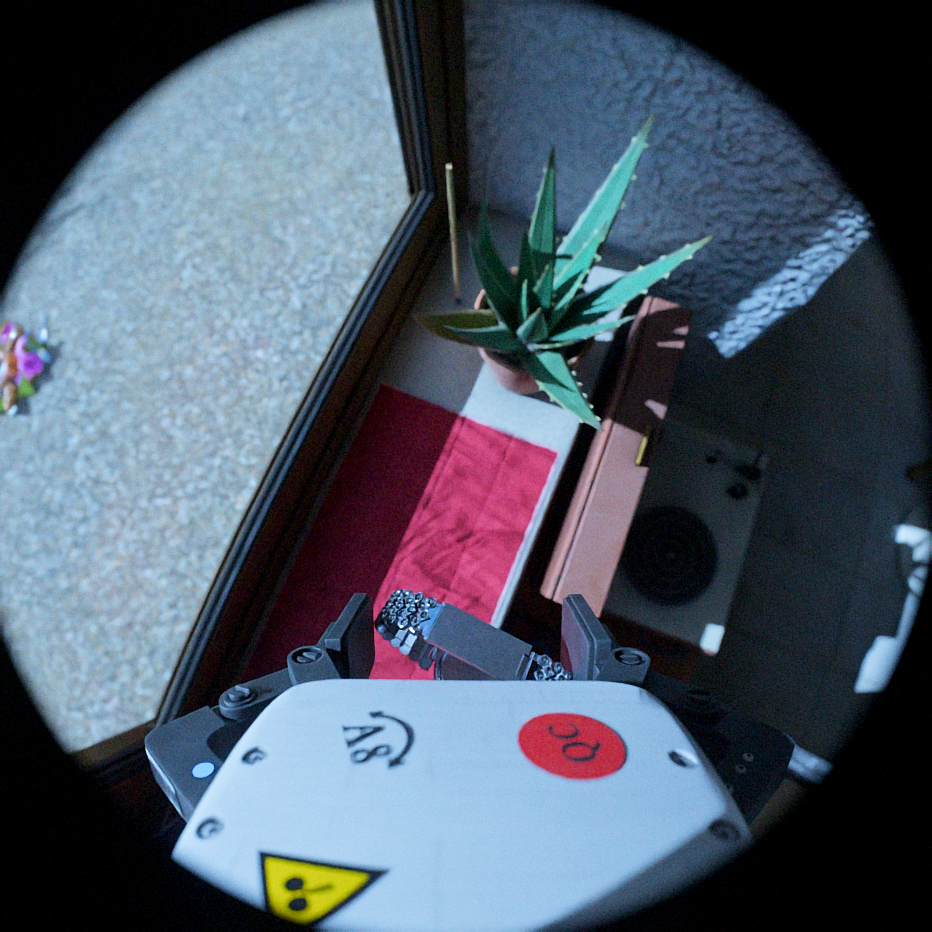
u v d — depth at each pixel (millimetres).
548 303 393
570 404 312
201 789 80
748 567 1309
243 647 442
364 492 483
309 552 472
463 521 471
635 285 351
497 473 480
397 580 460
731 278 492
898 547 1273
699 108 323
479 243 364
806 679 1222
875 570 1276
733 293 512
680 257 314
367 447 493
